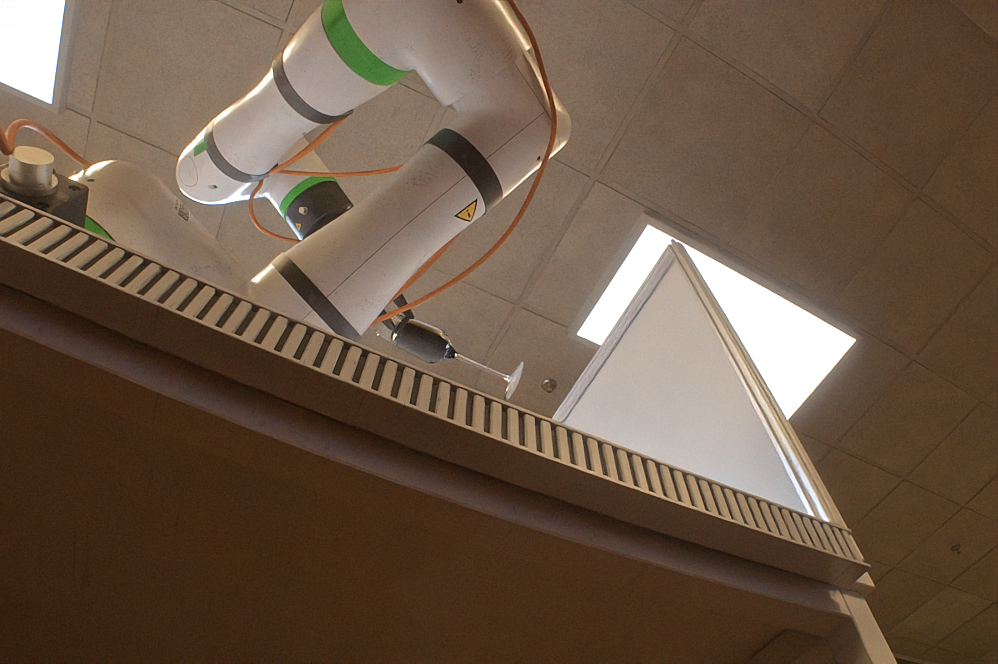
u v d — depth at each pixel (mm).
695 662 562
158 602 499
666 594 445
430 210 639
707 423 882
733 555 476
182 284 359
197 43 1996
